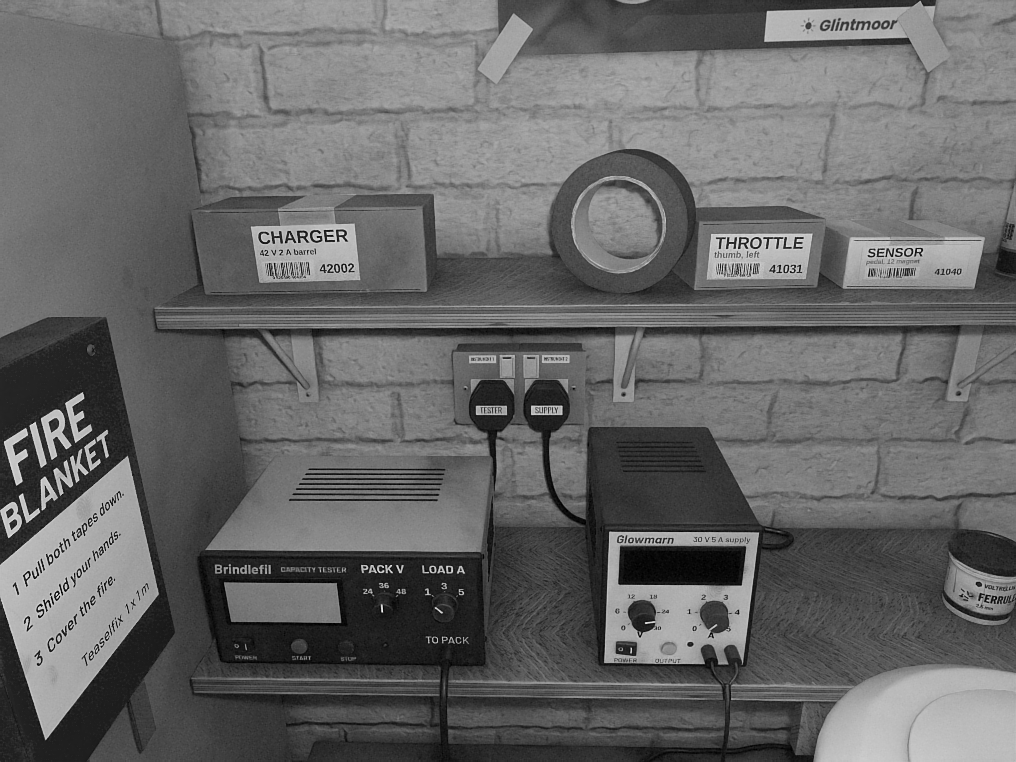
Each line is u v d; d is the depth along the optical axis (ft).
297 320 2.028
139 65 2.177
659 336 2.737
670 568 2.090
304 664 2.288
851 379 2.768
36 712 1.509
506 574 2.712
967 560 2.369
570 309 1.990
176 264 2.398
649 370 2.787
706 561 2.077
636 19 2.342
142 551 1.912
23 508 1.470
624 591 2.131
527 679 2.213
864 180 2.514
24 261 1.687
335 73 2.447
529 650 2.331
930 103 2.419
